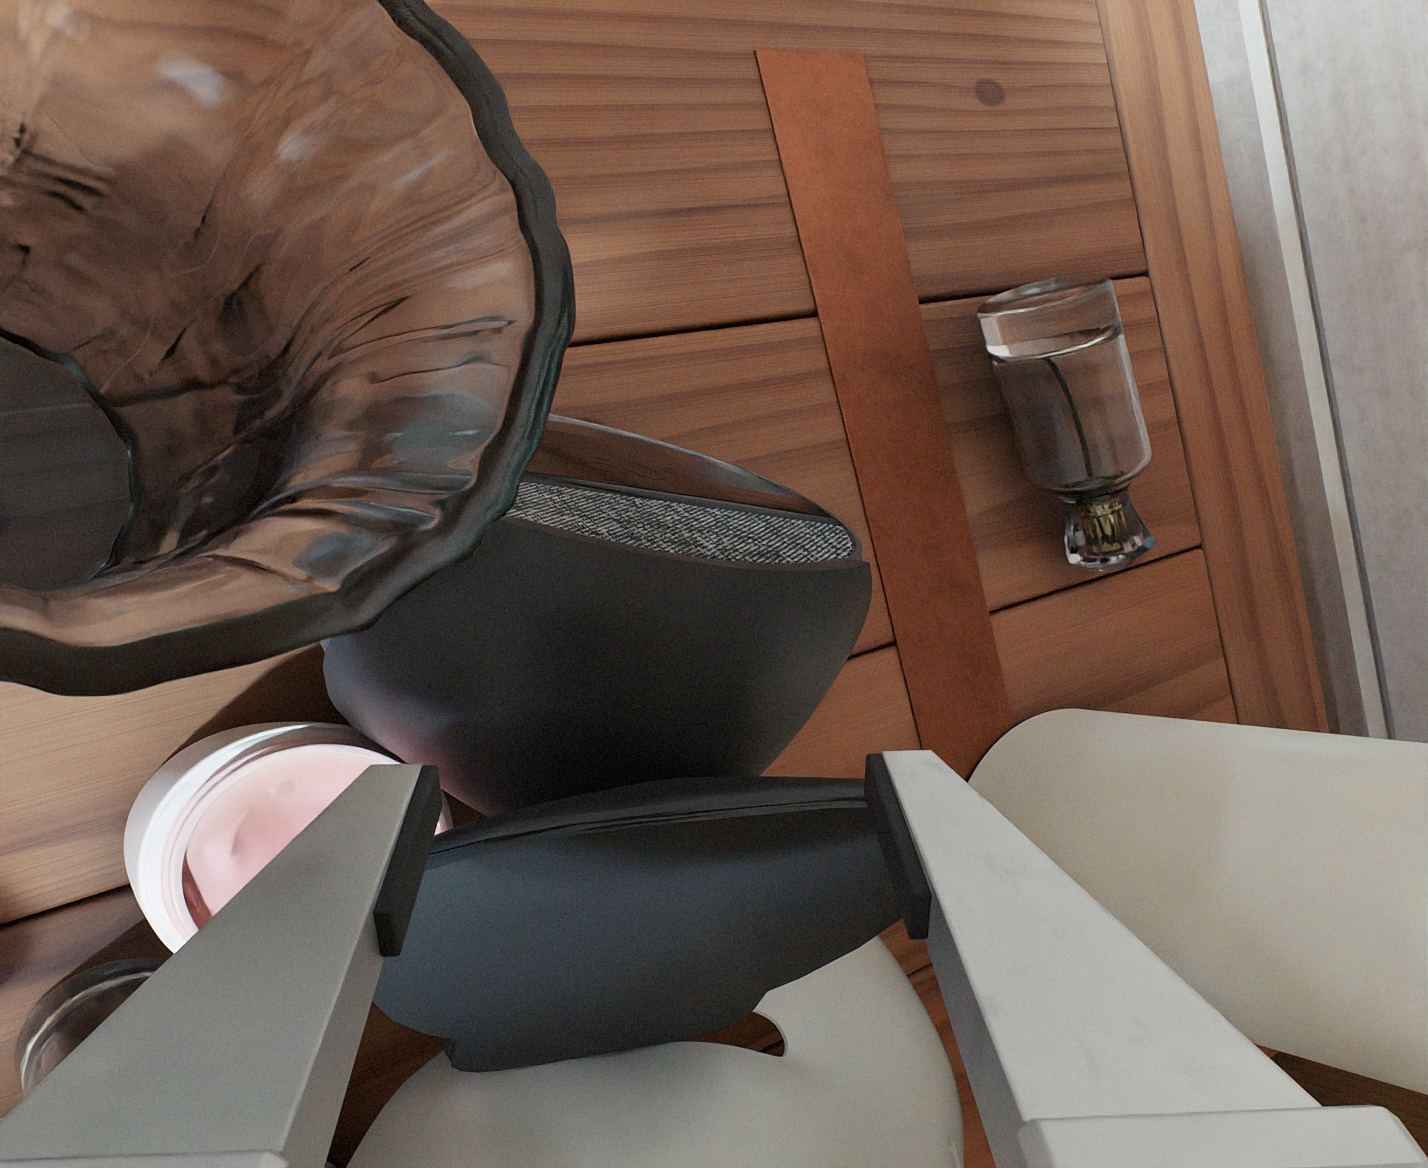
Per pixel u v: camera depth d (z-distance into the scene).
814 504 0.295
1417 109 0.472
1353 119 0.491
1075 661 0.437
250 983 0.119
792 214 0.371
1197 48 0.475
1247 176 0.531
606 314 0.337
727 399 0.358
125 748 0.272
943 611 0.402
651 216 0.345
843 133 0.380
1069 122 0.437
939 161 0.403
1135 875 0.346
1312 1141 0.098
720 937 0.231
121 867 0.271
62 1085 0.106
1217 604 0.482
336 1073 0.116
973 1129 0.409
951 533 0.404
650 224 0.344
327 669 0.235
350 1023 0.122
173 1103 0.104
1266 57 0.515
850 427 0.381
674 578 0.216
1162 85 0.464
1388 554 0.531
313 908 0.131
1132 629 0.453
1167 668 0.464
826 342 0.376
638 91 0.343
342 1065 0.118
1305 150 0.509
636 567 0.214
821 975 0.297
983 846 0.142
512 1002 0.228
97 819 0.269
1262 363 0.550
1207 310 0.477
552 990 0.229
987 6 0.415
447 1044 0.240
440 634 0.216
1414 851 0.293
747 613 0.224
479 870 0.187
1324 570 0.556
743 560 0.233
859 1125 0.273
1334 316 0.519
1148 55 0.459
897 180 0.393
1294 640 0.507
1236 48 0.518
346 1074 0.120
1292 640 0.506
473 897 0.193
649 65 0.345
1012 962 0.122
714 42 0.356
